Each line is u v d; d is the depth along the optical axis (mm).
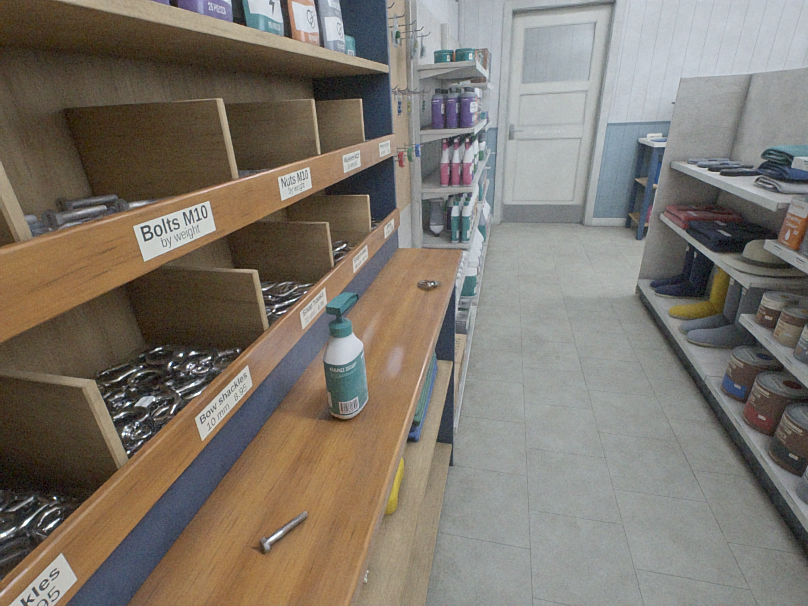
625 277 3350
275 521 474
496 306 2990
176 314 635
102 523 354
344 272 868
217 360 587
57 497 397
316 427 611
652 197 4460
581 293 3118
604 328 2636
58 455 396
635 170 4356
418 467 1052
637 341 2480
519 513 1489
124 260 359
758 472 1565
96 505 347
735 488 1539
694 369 2115
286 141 746
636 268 3510
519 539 1401
